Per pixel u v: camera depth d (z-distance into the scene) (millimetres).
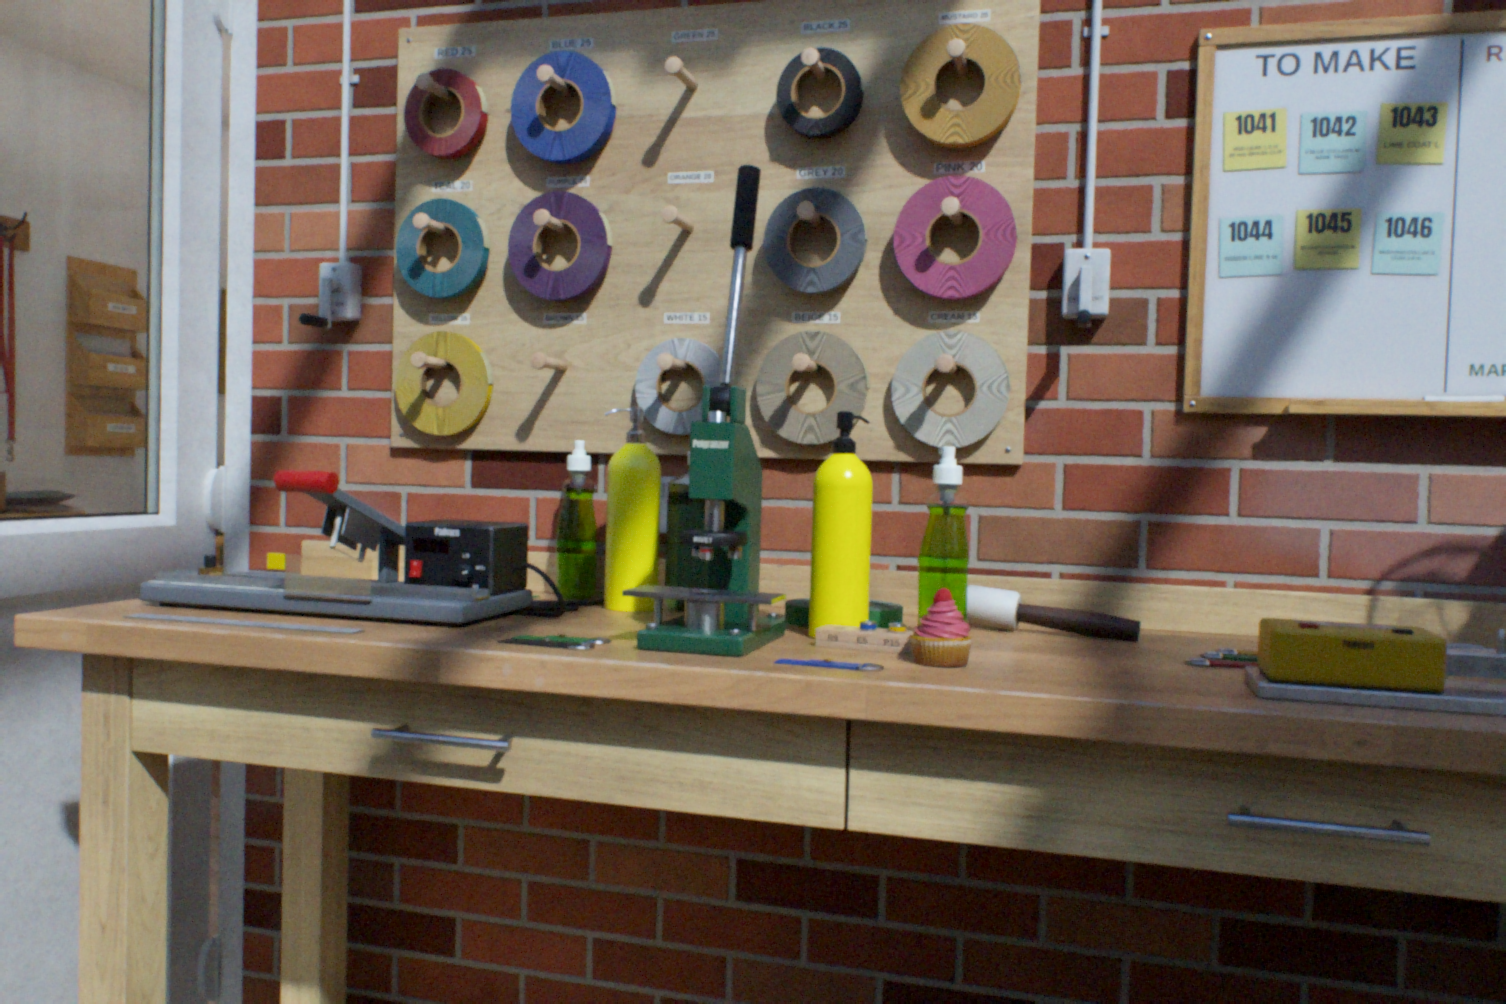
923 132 1646
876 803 1220
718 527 1355
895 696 1157
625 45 1795
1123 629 1492
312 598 1478
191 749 1441
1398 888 1093
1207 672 1274
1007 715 1130
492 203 1860
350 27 1936
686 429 1763
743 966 1800
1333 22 1539
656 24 1781
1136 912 1647
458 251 1877
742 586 1415
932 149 1678
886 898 1739
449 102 1875
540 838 1884
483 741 1292
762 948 1791
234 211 2022
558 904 1878
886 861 1738
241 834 2051
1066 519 1658
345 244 1934
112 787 1468
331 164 1952
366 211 1937
